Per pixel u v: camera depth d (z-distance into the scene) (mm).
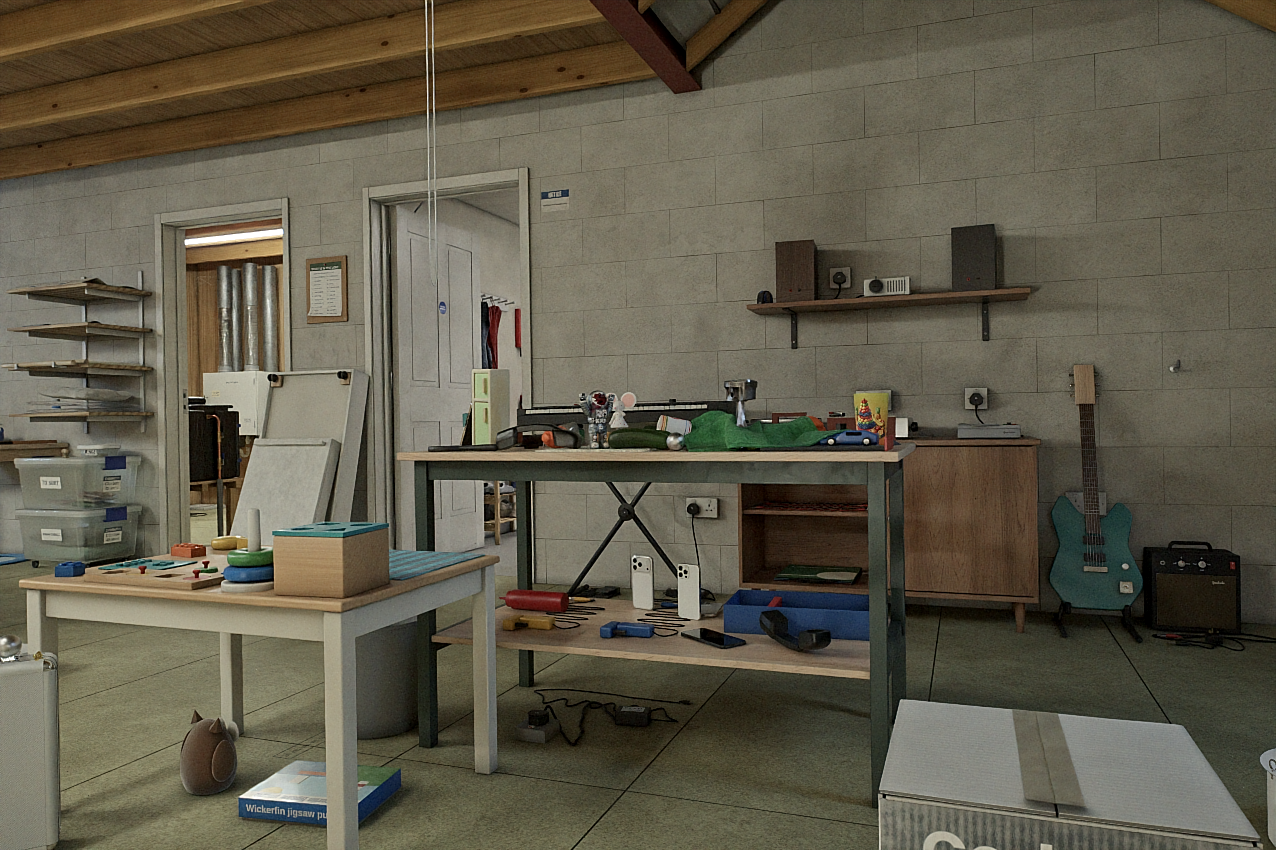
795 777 1990
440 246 5274
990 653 2997
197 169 5159
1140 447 3486
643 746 2192
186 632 3476
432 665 2211
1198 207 3409
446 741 2247
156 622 1724
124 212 5363
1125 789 804
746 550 3669
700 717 2399
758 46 4000
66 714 2503
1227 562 3186
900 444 2187
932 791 806
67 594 1808
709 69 4081
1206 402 3406
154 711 2518
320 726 2372
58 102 4366
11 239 5710
